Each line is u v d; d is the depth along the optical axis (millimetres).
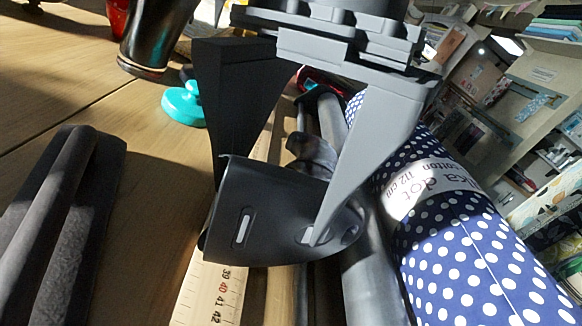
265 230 143
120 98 266
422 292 163
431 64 3886
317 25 99
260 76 155
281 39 110
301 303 185
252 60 146
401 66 97
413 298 172
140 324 135
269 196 135
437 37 3926
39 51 250
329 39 100
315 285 223
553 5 2436
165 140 257
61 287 112
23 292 80
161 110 289
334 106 445
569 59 2317
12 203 128
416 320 166
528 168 3419
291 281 213
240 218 137
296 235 151
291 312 191
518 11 2726
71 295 113
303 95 519
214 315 154
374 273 180
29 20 279
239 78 141
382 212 243
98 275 141
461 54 3782
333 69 102
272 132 391
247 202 133
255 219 138
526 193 2852
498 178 2602
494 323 120
